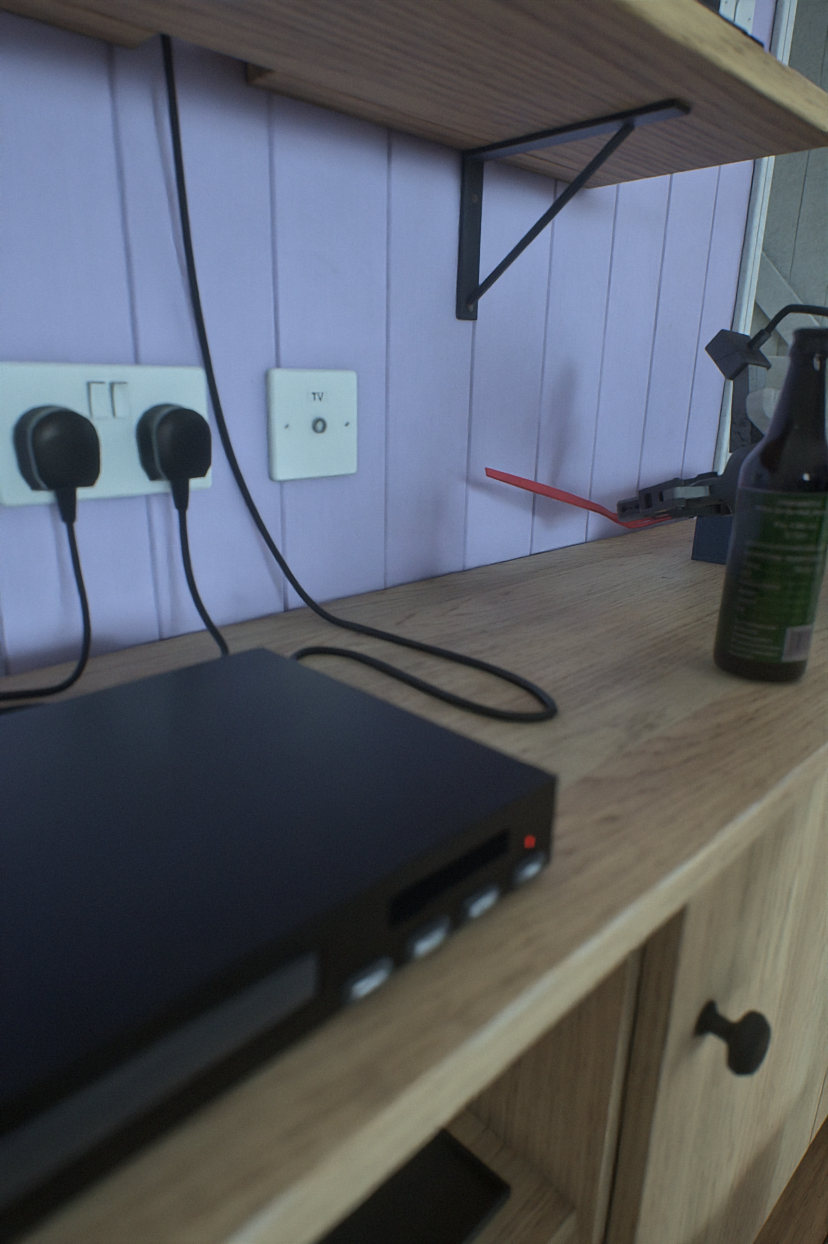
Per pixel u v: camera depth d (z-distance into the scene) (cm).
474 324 73.3
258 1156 19.6
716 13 52.2
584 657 55.2
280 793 28.1
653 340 95.5
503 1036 24.2
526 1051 45.1
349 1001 23.4
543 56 46.9
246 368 57.7
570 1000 27.0
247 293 56.3
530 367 80.2
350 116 58.8
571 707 46.8
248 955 20.3
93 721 33.6
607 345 88.8
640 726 44.4
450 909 26.6
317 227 59.0
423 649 55.4
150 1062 18.6
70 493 48.0
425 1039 23.2
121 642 55.9
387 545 72.1
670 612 66.2
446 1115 22.8
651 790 37.5
